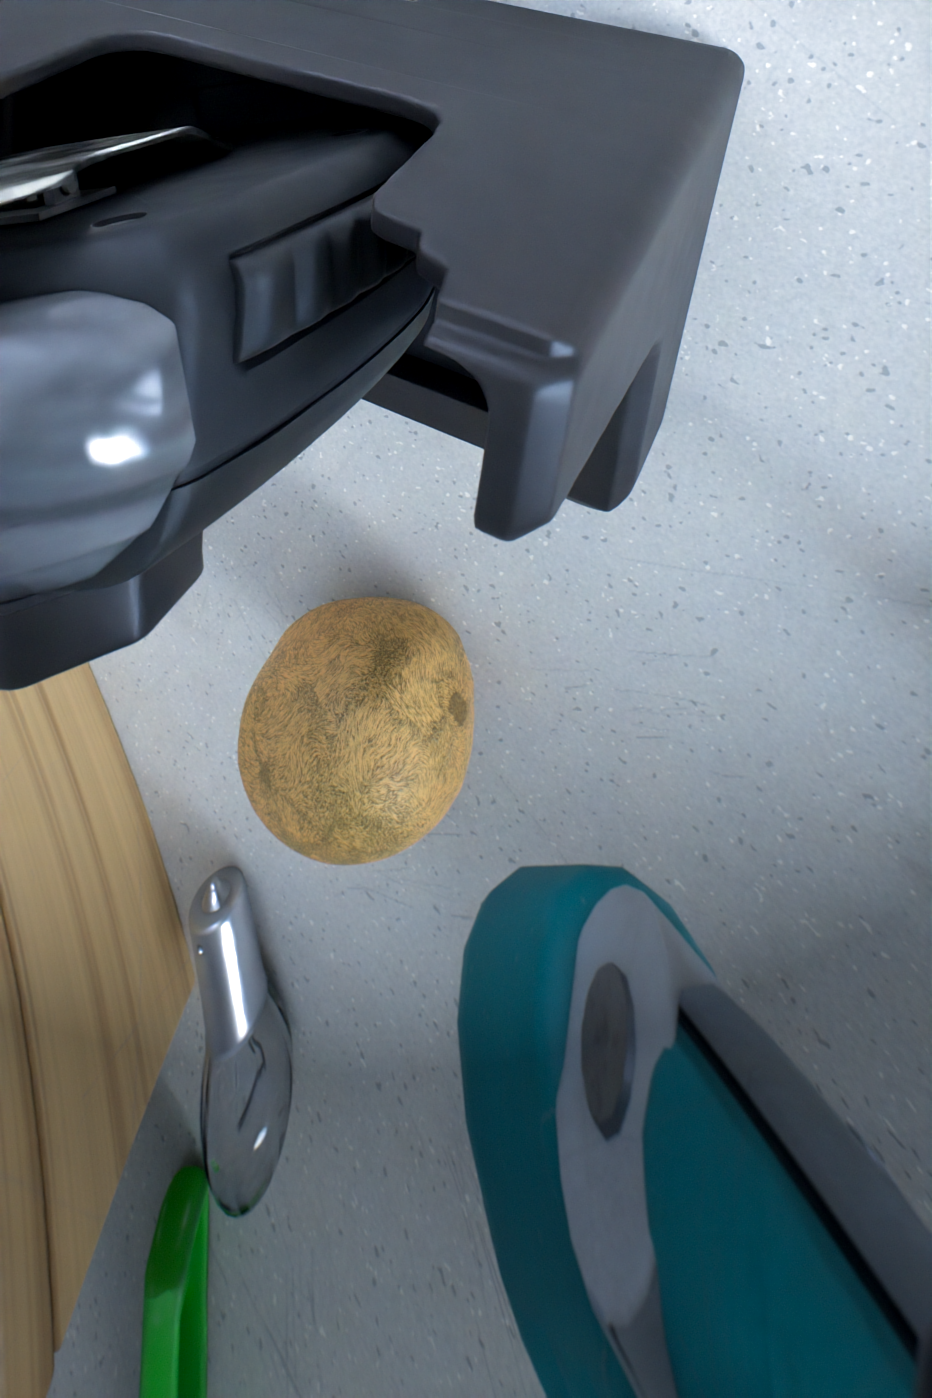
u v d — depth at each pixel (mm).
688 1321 73
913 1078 197
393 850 186
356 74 138
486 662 219
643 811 210
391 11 166
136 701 282
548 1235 88
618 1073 81
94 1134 269
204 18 156
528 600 209
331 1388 289
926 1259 65
